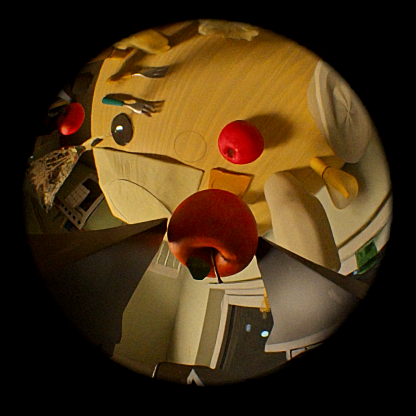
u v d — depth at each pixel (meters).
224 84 0.089
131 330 0.449
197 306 0.593
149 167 0.195
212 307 0.509
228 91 0.097
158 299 0.945
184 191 0.239
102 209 0.847
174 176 0.209
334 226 0.150
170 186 0.225
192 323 0.493
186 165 0.194
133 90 0.090
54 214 0.583
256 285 0.289
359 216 0.076
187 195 0.247
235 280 0.437
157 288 1.043
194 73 0.079
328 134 0.052
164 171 0.199
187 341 0.360
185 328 0.512
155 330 0.602
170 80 0.086
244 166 0.180
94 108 0.091
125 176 0.210
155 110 0.124
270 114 0.108
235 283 0.390
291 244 0.090
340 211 0.141
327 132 0.052
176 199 0.253
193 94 0.106
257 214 0.260
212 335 0.348
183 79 0.086
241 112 0.117
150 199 0.248
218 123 0.136
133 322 0.558
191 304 0.691
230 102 0.109
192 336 0.375
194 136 0.155
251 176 0.191
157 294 0.987
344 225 0.119
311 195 0.104
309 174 0.155
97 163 0.209
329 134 0.051
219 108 0.118
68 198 0.555
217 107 0.118
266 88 0.080
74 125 0.050
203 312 0.487
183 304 0.839
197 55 0.052
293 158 0.146
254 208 0.247
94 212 0.781
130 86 0.082
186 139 0.160
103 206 0.871
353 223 0.092
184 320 0.614
